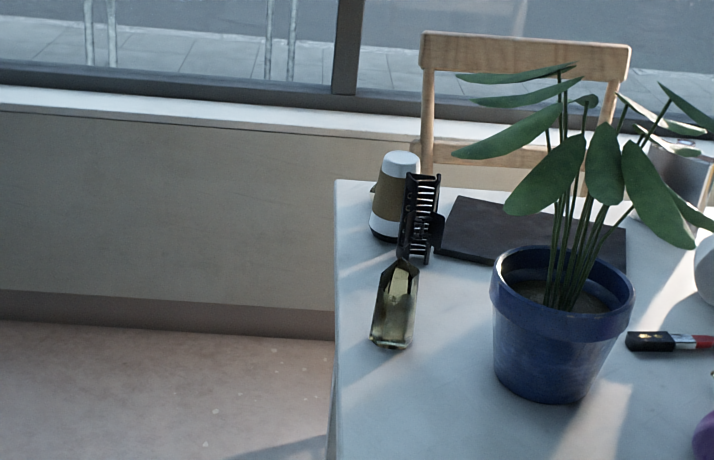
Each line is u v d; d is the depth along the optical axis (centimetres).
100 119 187.1
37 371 193.3
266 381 197.5
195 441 177.2
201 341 209.6
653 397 80.9
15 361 195.9
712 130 66.5
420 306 92.0
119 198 195.8
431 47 152.4
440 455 70.9
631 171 64.2
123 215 197.8
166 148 190.5
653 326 92.6
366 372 80.4
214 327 212.2
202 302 208.9
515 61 154.4
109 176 193.3
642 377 83.7
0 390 186.3
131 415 182.7
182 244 201.5
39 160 191.3
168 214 197.9
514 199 63.6
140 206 196.8
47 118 186.8
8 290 206.4
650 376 84.0
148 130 188.5
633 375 83.9
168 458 172.0
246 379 197.5
